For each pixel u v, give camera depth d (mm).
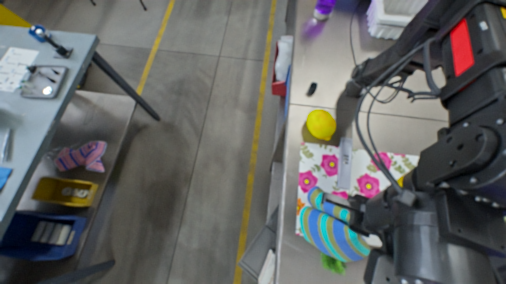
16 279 1124
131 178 1614
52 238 1153
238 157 1677
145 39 2099
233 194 1576
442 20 256
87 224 1221
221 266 1411
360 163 582
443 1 249
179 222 1506
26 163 776
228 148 1703
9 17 1360
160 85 1910
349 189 557
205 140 1726
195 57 2024
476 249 149
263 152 1693
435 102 652
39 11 2226
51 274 1133
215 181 1609
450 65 210
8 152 788
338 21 770
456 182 149
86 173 1325
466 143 144
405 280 173
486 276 141
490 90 155
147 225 1498
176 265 1412
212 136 1739
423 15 277
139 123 1776
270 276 665
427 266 151
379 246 510
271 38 2112
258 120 1792
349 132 615
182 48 2062
